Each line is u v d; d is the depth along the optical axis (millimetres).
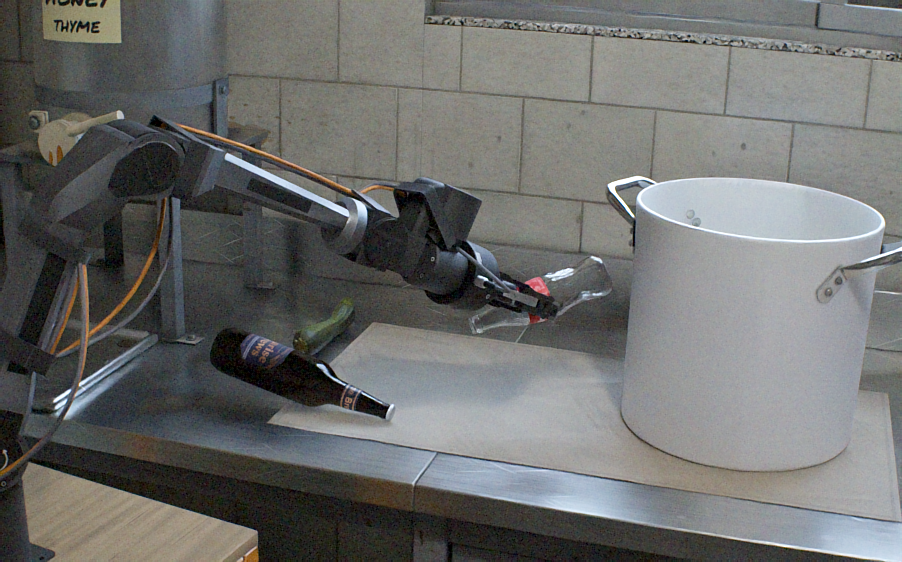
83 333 981
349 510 1373
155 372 1564
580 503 1267
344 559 2139
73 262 996
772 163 1713
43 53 1617
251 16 1882
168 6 1584
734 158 1727
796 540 1200
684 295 1315
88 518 1146
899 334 1716
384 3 1812
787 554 1192
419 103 1844
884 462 1372
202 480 1423
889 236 1694
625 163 1777
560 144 1798
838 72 1647
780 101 1683
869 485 1316
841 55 1640
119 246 1972
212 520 1155
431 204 1215
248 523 2179
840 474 1341
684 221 1521
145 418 1429
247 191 1090
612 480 1319
